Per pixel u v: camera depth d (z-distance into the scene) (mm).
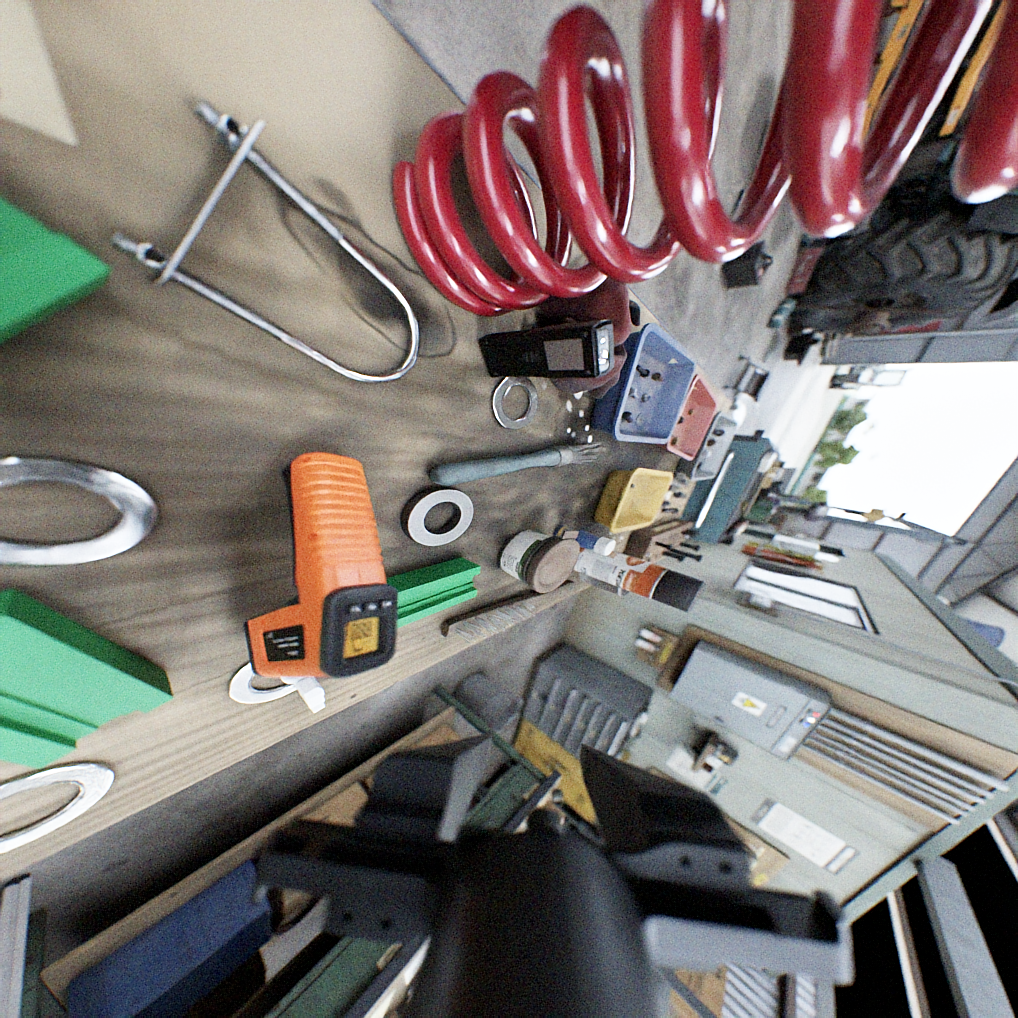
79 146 118
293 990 892
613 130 175
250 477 195
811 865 2308
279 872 101
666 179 127
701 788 2707
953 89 2651
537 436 372
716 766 2491
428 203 176
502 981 62
